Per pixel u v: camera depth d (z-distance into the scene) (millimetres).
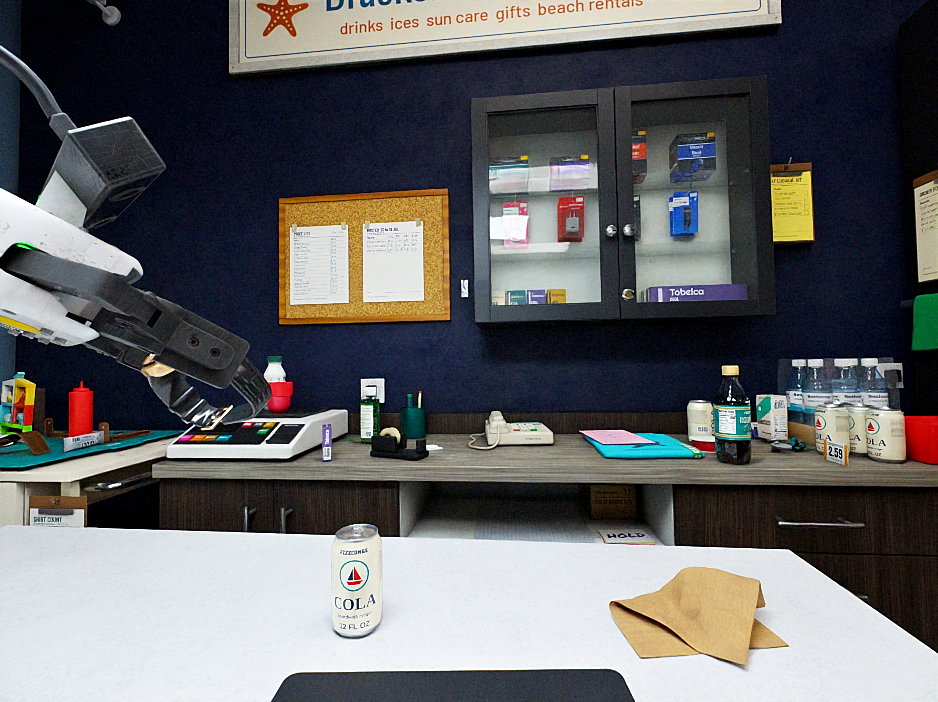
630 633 531
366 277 1508
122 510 1592
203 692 451
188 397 308
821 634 529
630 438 1206
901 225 1352
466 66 1511
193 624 571
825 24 1393
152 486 1583
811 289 1373
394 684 454
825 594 617
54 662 501
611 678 457
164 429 1585
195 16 1624
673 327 1413
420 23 1513
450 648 514
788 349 1375
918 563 917
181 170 1610
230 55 1571
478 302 1267
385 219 1510
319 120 1560
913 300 1240
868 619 557
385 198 1513
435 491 1462
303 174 1560
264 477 1050
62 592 658
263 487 1072
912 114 1291
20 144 1684
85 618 588
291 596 636
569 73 1473
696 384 1400
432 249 1490
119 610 607
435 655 502
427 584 664
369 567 540
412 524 1171
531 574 689
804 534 942
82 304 216
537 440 1228
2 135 1629
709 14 1413
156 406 1591
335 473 1032
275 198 1568
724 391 1390
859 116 1374
